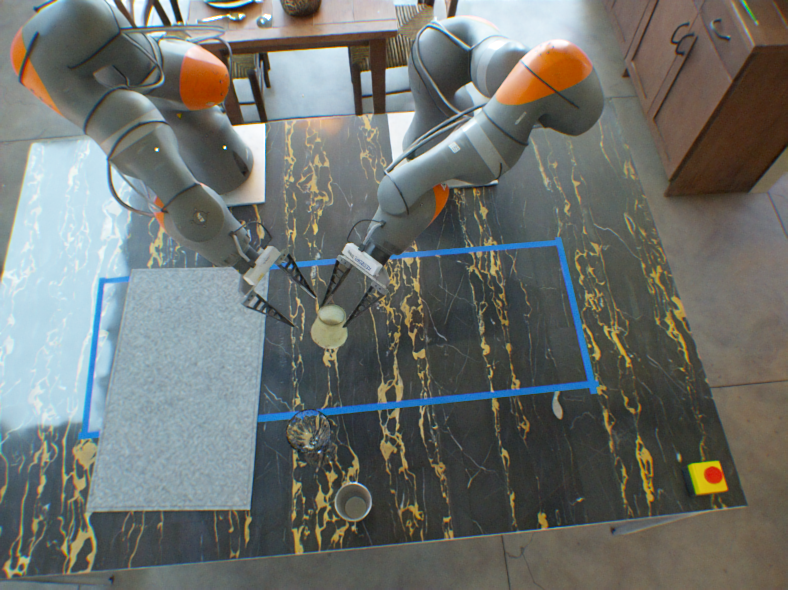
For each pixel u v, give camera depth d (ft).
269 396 5.075
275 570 7.018
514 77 3.961
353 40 7.819
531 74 3.869
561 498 4.691
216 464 4.815
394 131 6.283
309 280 5.561
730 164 8.681
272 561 7.062
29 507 4.683
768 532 7.142
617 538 7.139
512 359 5.204
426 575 6.984
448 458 4.836
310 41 7.523
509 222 5.824
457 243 5.723
